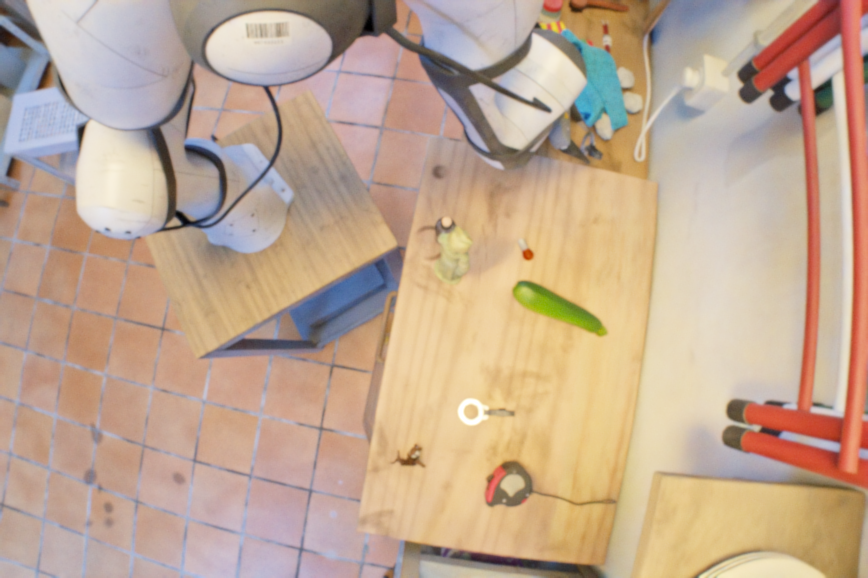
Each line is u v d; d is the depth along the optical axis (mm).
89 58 216
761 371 464
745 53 534
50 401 1570
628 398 745
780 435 334
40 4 185
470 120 405
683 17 760
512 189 787
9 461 1539
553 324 760
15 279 1630
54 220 1660
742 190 550
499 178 790
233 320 724
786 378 420
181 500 1531
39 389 1575
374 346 1601
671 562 289
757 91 377
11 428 1555
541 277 769
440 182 788
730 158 585
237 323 723
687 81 625
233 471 1548
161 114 315
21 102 1111
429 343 756
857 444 219
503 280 768
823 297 383
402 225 1652
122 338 1602
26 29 1618
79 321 1609
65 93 285
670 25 820
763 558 268
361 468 1551
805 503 293
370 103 1711
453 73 333
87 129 364
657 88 873
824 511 291
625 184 789
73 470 1538
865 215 237
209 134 1698
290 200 741
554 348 755
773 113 487
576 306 728
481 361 752
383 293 1471
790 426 283
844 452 223
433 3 249
